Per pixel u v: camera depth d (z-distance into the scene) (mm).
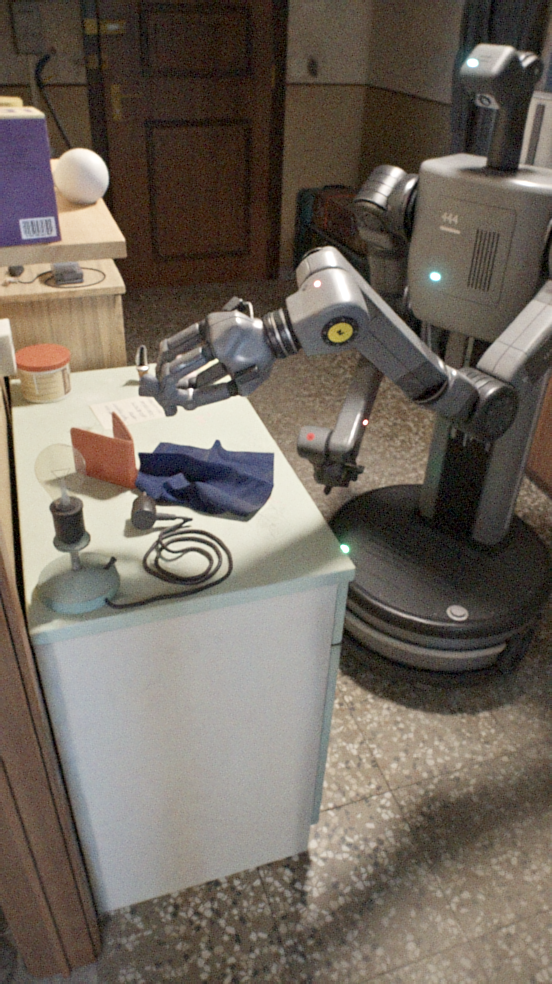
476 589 1720
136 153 3719
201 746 1136
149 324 3709
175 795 1187
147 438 1285
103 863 1231
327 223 3576
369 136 3956
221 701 1090
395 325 994
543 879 1401
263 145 3903
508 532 1879
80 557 969
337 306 846
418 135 3482
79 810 1127
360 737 1671
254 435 1305
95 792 1115
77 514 878
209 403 943
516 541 1879
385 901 1360
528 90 1203
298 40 3666
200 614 974
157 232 3970
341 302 846
